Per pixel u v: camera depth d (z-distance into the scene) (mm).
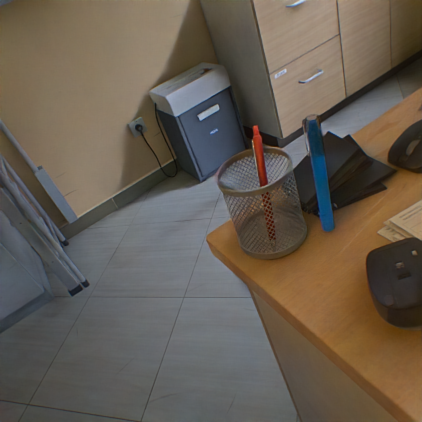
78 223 1997
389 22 1983
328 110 2085
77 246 1928
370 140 530
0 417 1276
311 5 1692
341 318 336
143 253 1710
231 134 1976
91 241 1922
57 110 1733
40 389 1312
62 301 1635
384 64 2092
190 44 1932
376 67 2069
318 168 370
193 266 1539
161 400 1136
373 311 332
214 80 1795
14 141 1660
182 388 1144
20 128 1684
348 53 1922
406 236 372
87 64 1721
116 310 1488
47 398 1274
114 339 1378
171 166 2151
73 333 1467
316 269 387
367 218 418
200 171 1972
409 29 2083
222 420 1034
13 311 1522
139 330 1372
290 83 1807
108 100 1833
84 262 1803
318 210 446
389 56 2087
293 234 432
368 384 293
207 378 1143
